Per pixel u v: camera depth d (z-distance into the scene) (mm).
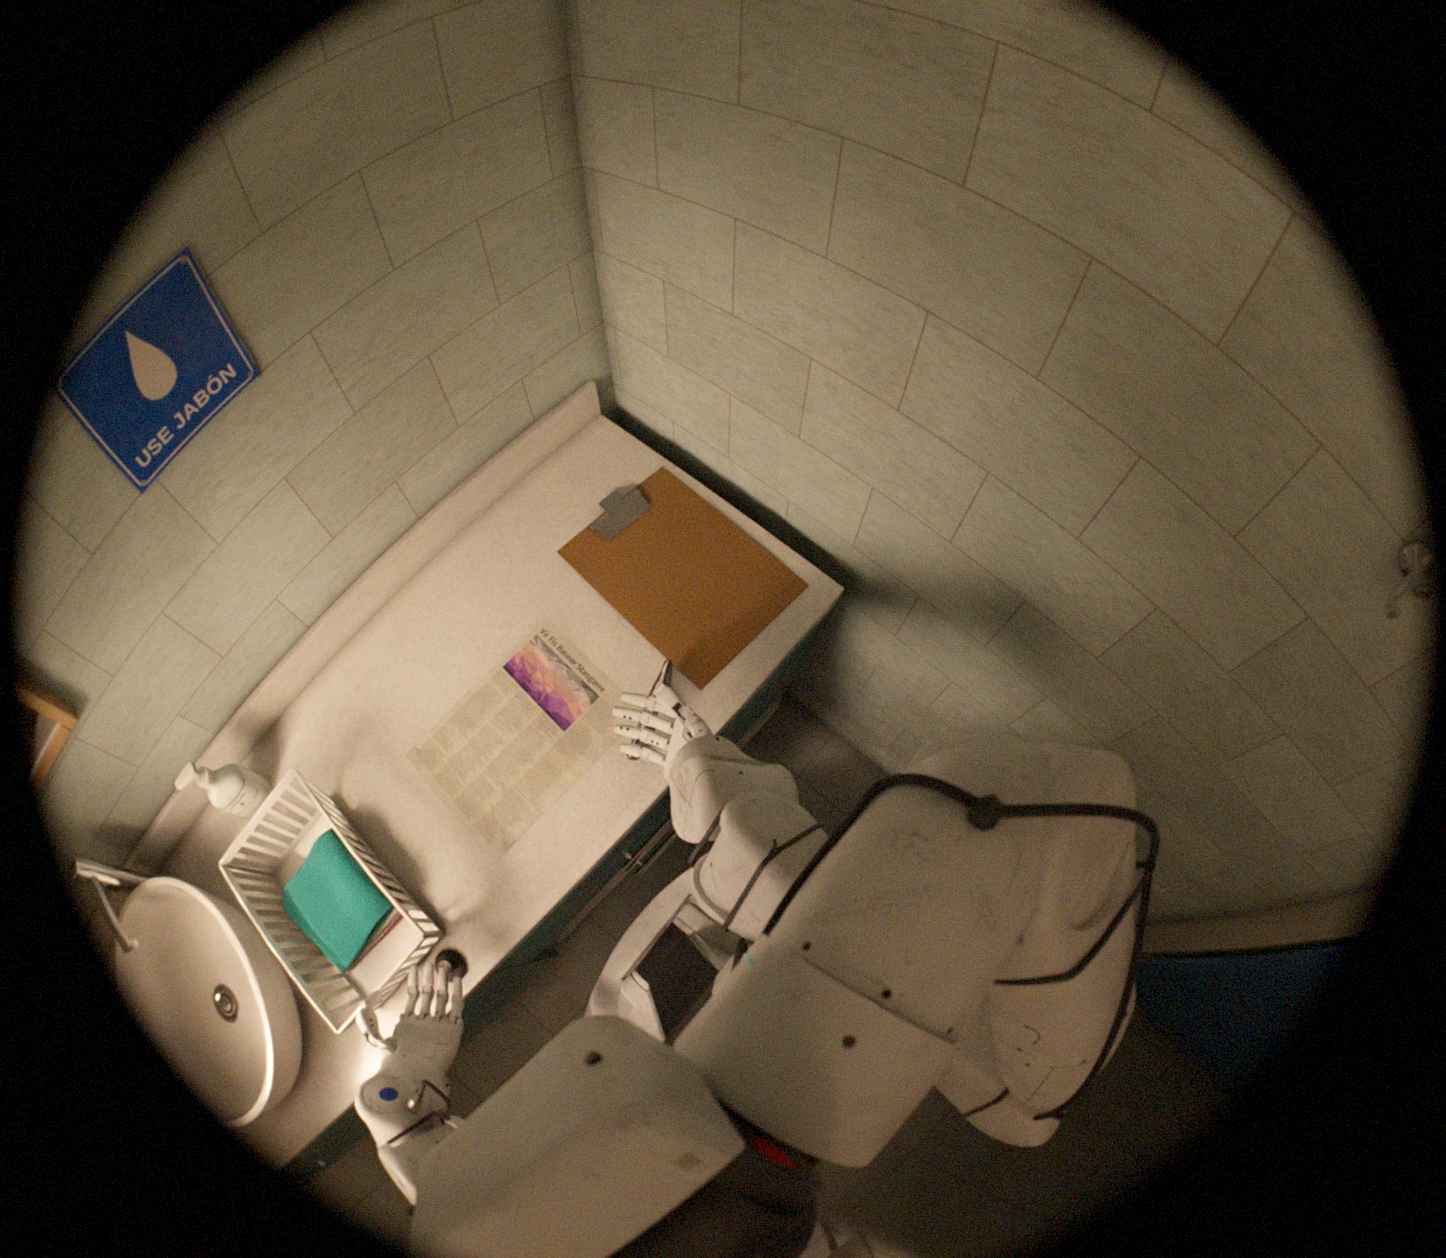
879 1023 185
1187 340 379
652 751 745
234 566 657
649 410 1098
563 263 819
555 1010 1291
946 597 889
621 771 849
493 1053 1227
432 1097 436
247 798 740
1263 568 449
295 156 396
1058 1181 1018
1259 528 430
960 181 426
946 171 427
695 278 757
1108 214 354
